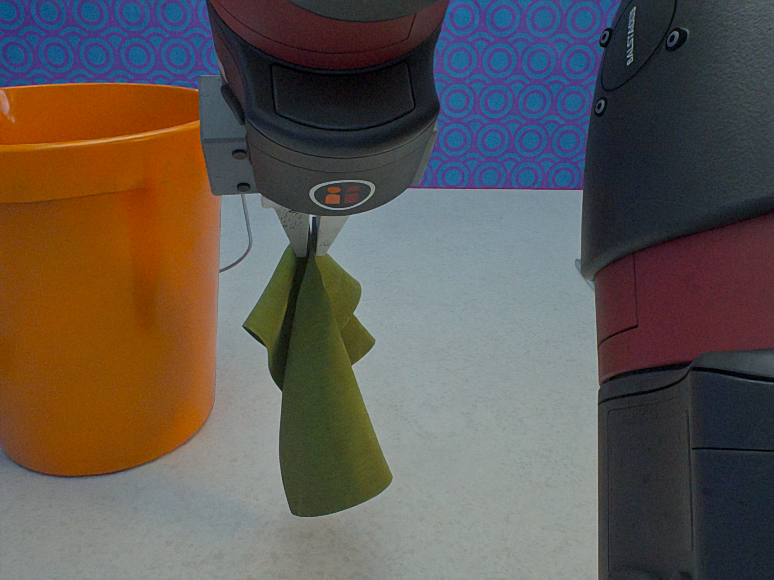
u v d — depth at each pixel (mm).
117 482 547
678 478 116
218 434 607
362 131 209
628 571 128
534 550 490
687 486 109
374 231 1088
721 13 136
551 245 1045
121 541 491
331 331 430
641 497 131
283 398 470
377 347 752
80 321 476
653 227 136
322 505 461
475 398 665
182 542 491
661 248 137
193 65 1203
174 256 501
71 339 481
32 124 616
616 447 142
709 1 139
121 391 518
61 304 466
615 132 153
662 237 135
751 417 97
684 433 113
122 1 1156
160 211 475
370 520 515
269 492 540
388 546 491
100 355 495
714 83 132
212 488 543
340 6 181
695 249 131
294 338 444
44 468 544
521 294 883
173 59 1198
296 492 480
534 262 982
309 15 189
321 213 250
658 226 135
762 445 95
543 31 1194
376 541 496
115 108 634
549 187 1315
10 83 1208
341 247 1023
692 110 134
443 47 1201
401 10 188
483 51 1206
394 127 212
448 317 821
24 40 1178
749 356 101
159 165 450
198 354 567
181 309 527
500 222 1138
